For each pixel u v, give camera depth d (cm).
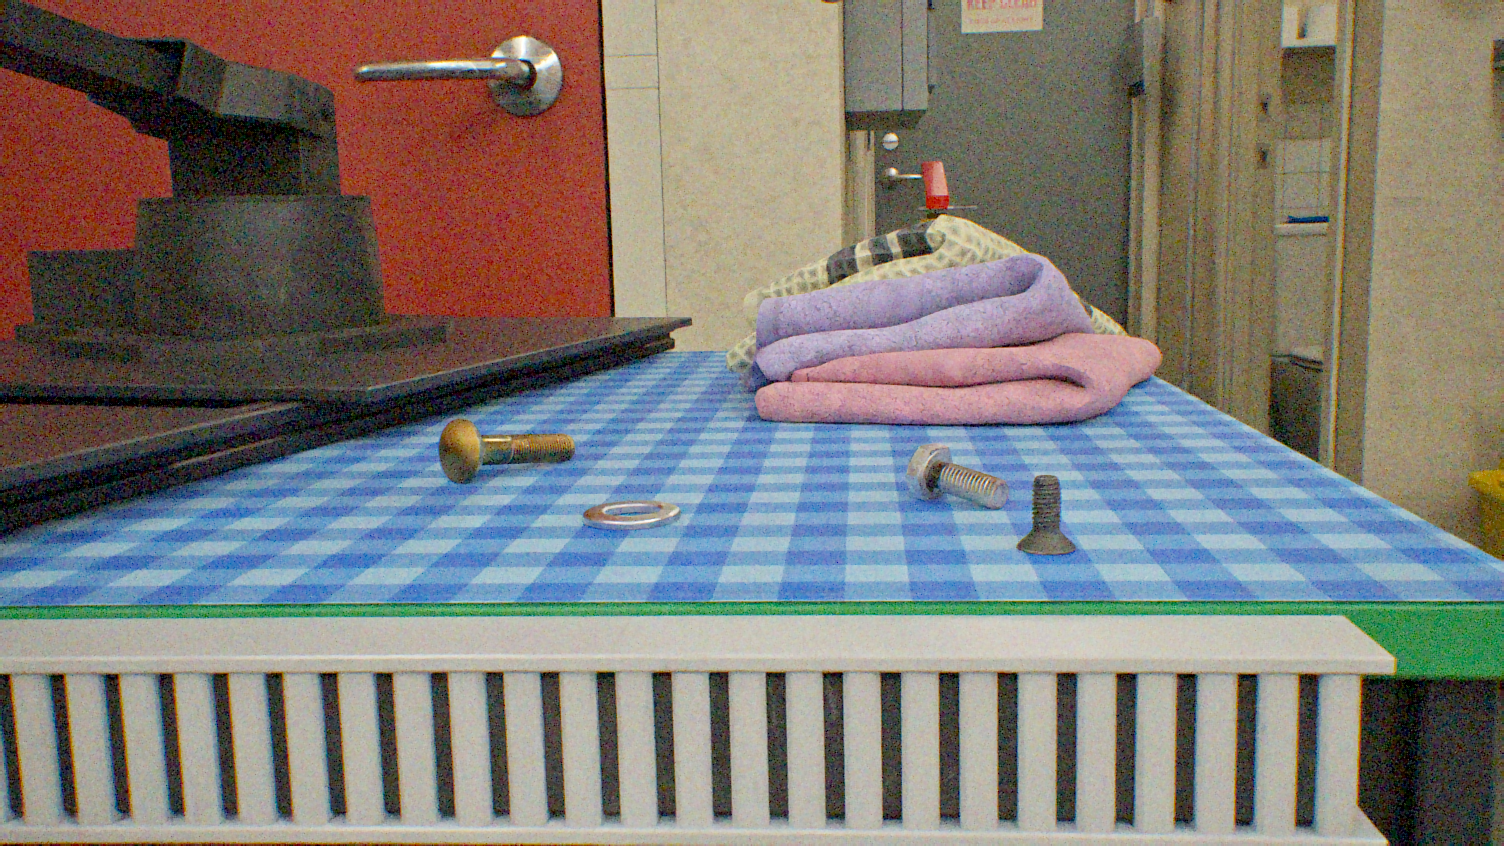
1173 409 61.1
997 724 29.3
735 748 29.5
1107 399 56.8
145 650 30.6
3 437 43.4
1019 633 30.1
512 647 30.1
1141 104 433.4
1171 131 416.8
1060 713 29.2
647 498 44.4
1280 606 31.2
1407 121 251.9
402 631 31.5
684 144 114.2
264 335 71.4
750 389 70.9
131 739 30.6
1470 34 248.9
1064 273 452.2
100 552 38.9
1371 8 255.5
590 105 114.6
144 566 37.1
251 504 45.1
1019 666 28.7
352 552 38.0
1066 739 29.2
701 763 29.6
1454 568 33.6
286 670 29.9
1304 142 425.8
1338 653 28.3
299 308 72.2
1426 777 32.5
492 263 117.3
